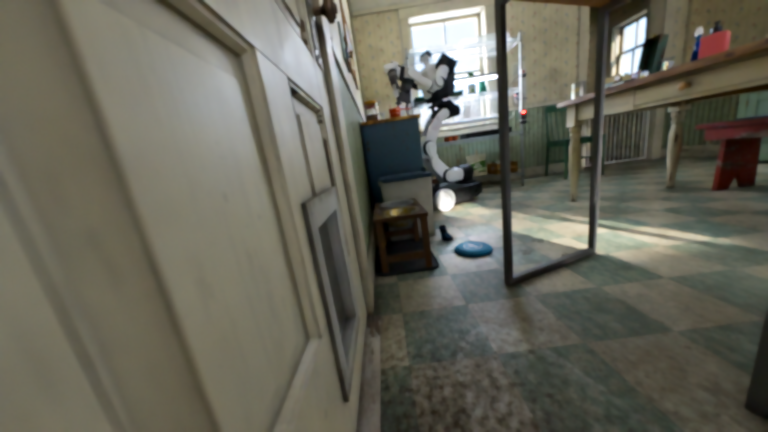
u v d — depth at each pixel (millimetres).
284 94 360
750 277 796
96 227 118
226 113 220
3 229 80
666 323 667
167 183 150
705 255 955
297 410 264
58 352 89
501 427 481
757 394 437
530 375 577
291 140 362
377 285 1096
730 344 581
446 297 931
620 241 1171
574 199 1939
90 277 115
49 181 105
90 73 118
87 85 117
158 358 138
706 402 472
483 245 1301
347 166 771
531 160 3352
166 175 150
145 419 130
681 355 572
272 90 318
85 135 118
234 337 190
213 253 180
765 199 1420
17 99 99
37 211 101
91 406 96
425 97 2336
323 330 383
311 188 466
